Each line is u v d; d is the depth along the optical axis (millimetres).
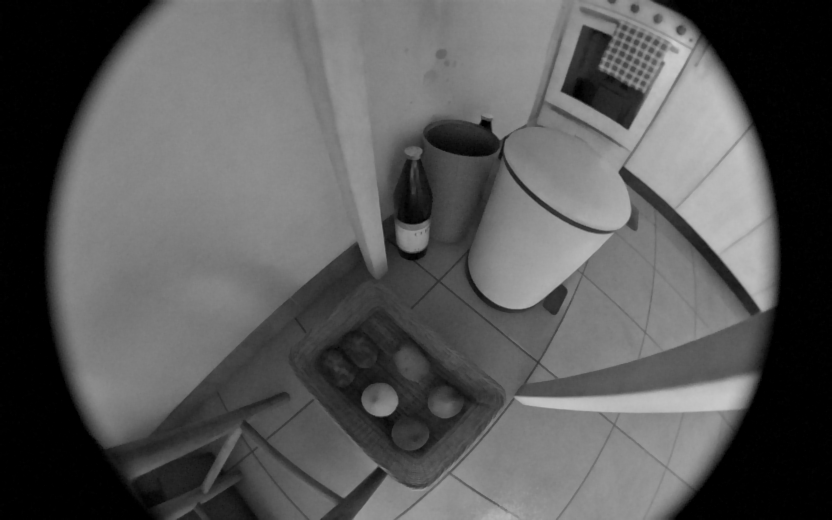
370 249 467
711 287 554
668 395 100
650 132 597
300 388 448
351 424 342
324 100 202
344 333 499
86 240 96
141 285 180
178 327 262
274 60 176
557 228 284
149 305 200
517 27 405
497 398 357
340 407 374
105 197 103
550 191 260
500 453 373
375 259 512
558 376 458
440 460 315
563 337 510
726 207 429
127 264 153
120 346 166
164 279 212
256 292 393
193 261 246
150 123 112
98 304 125
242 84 169
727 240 472
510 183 320
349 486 333
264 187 288
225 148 205
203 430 164
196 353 320
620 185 263
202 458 276
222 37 115
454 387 419
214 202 233
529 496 305
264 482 309
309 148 308
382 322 532
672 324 491
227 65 141
